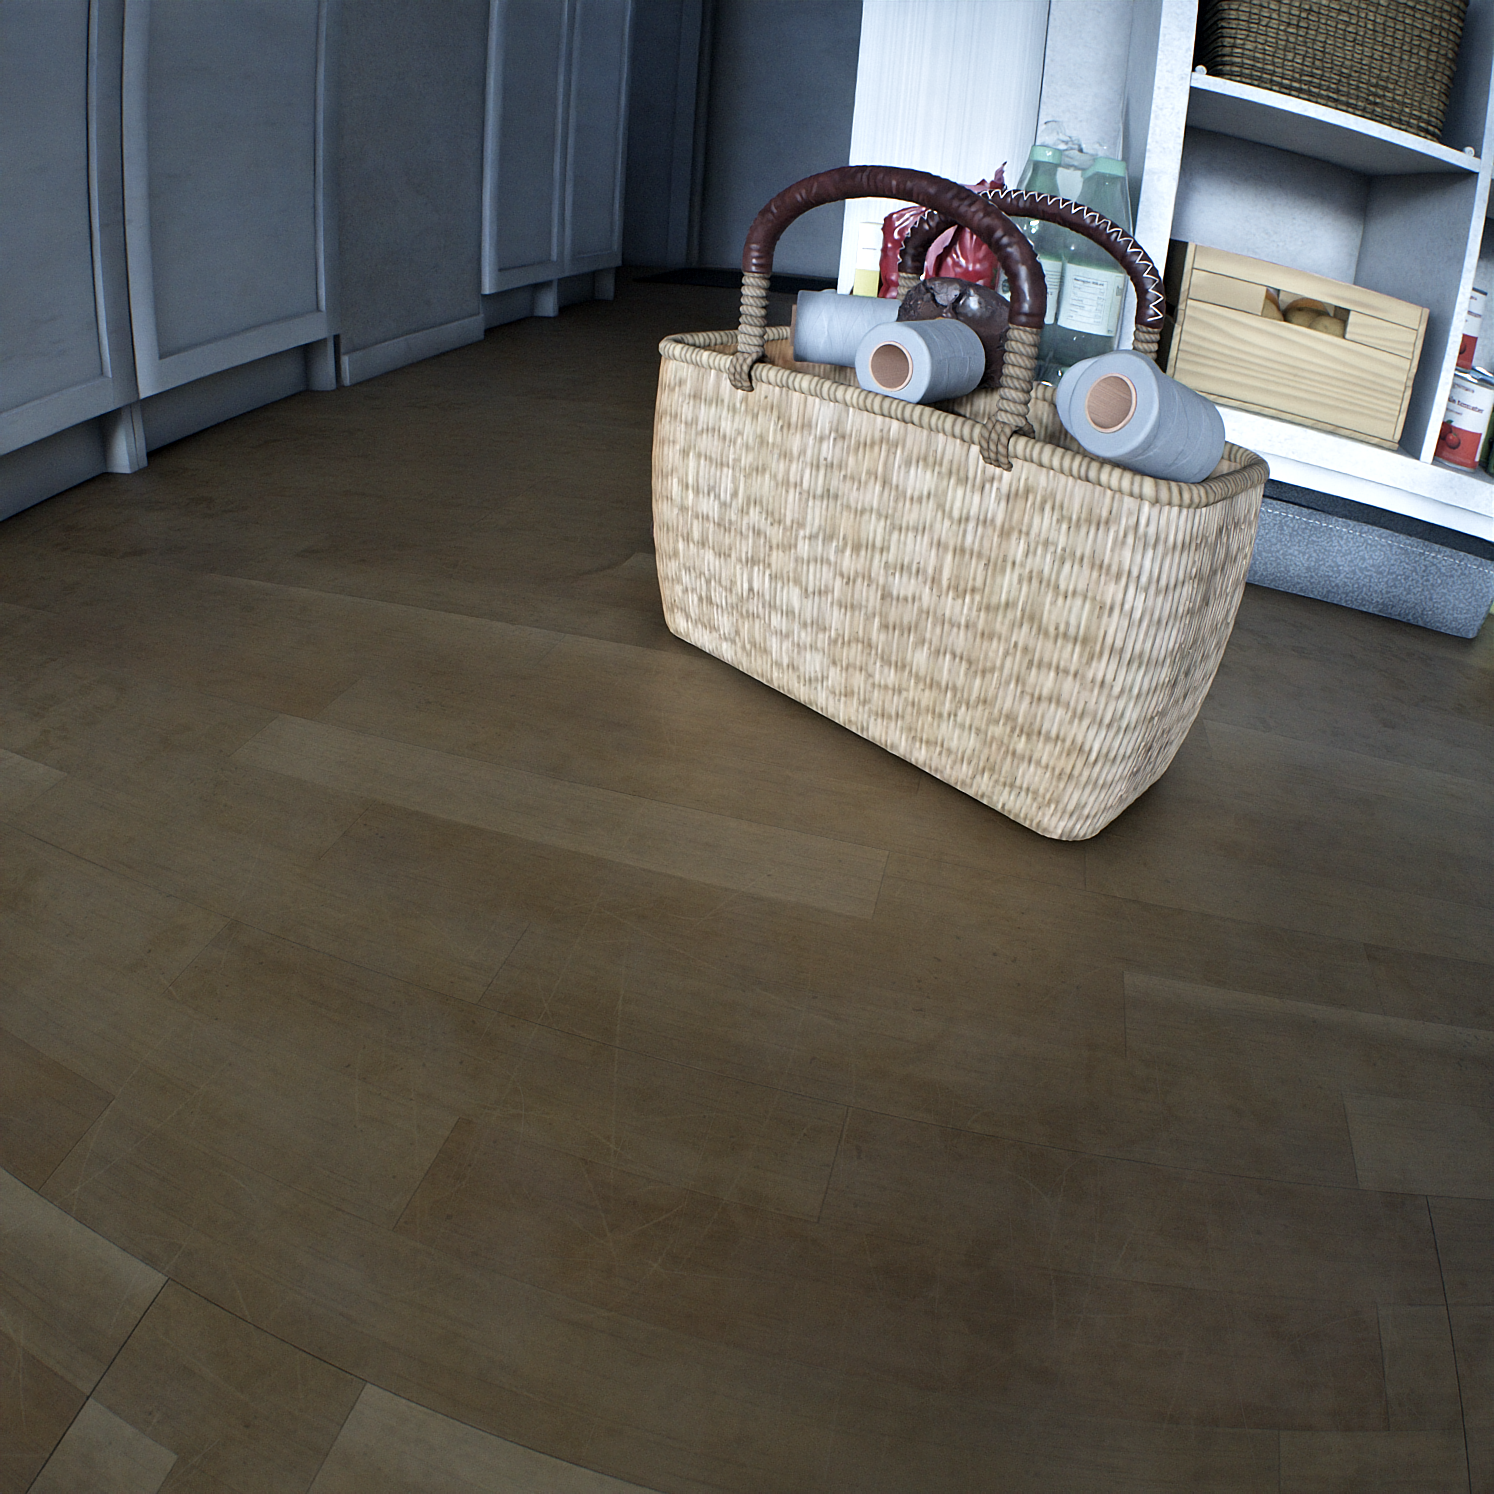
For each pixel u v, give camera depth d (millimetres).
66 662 734
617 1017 478
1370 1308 336
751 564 722
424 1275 346
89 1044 413
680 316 2470
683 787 651
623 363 1858
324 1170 380
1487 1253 351
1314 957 540
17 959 449
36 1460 233
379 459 1243
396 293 1719
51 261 932
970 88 1241
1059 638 555
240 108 1152
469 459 1251
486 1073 439
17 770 597
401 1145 398
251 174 1231
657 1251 369
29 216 872
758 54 3250
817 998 500
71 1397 261
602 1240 371
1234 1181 404
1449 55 698
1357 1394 301
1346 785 714
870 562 638
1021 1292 358
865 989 507
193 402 1346
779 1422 307
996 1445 299
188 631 794
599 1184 394
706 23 3165
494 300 2189
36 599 839
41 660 734
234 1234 344
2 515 1032
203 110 1084
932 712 651
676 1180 400
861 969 520
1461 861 632
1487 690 908
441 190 1753
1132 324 941
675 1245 372
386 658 773
